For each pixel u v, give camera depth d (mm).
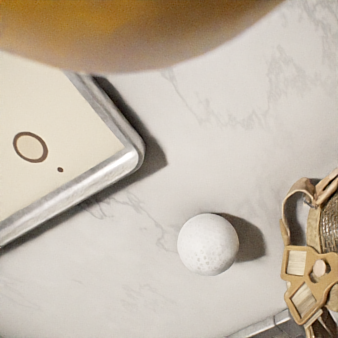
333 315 323
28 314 355
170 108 229
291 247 232
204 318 338
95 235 291
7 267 320
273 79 214
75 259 308
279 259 291
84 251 302
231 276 305
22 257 312
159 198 267
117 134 237
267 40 203
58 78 219
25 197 270
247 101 222
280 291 311
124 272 312
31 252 308
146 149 246
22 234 272
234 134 235
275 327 321
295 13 194
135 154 242
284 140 235
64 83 220
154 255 299
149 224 281
